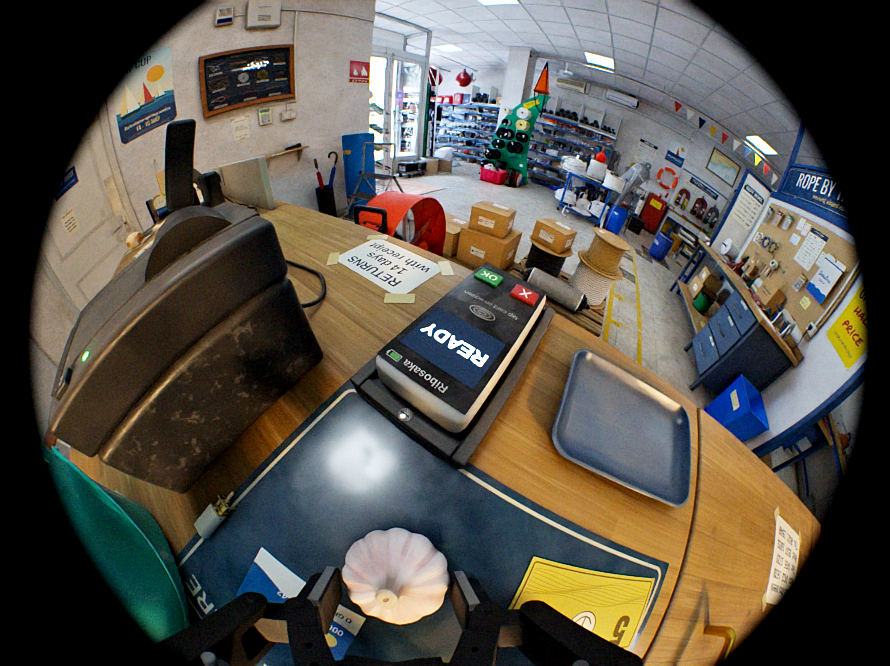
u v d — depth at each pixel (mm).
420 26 1816
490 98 4413
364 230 371
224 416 118
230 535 91
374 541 95
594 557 110
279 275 119
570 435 173
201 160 902
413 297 265
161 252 64
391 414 157
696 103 1297
